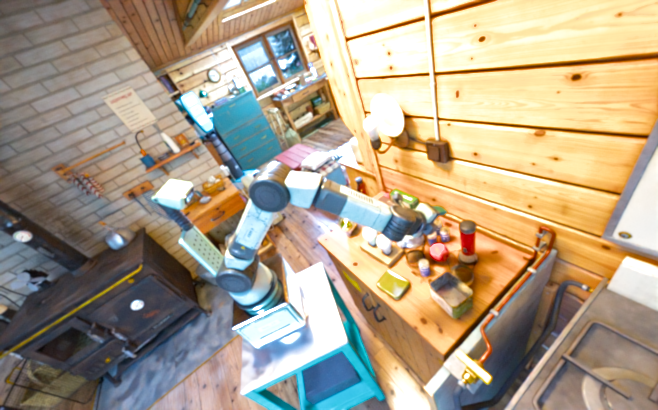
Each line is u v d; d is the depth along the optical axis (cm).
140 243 188.4
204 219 205.8
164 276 187.3
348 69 101.0
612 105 49.3
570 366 56.1
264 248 251.6
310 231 259.7
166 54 337.2
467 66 65.6
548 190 68.0
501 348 84.1
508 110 64.0
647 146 47.6
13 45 153.2
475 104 69.7
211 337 201.3
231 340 192.7
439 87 75.3
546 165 64.6
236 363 177.6
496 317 67.5
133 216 216.2
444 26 64.4
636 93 46.2
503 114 65.5
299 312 90.2
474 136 75.6
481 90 66.3
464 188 91.0
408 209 66.9
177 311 199.9
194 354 194.9
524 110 61.3
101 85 177.5
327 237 122.7
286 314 86.8
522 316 83.5
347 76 109.9
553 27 49.3
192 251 80.5
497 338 75.5
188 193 73.7
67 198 189.8
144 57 316.9
